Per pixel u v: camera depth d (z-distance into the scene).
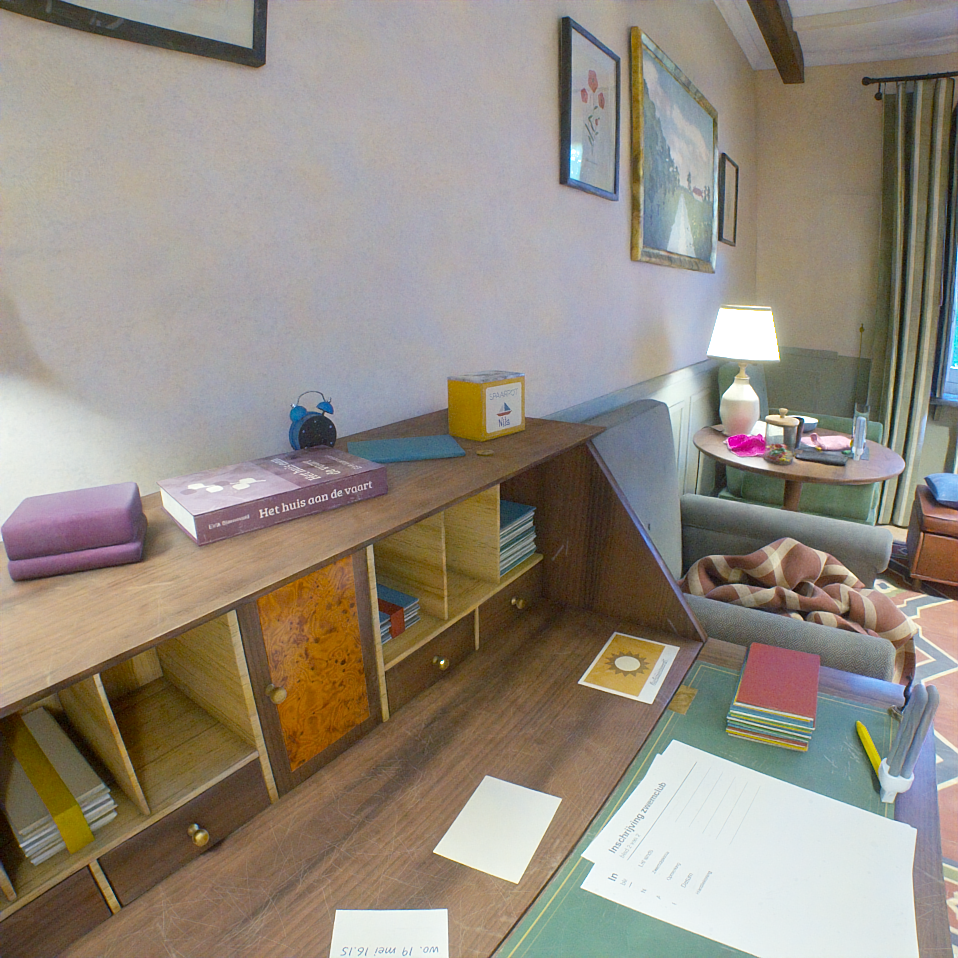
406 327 1.001
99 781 0.439
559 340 1.449
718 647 0.852
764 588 1.367
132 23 0.511
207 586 0.430
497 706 0.750
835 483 1.690
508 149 1.154
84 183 0.536
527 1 1.119
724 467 3.320
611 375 1.744
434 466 0.726
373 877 0.497
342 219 0.846
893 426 2.995
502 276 1.209
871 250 3.024
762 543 1.643
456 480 0.671
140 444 0.654
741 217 2.995
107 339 0.598
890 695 0.695
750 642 1.080
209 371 0.716
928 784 0.538
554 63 1.245
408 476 0.689
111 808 0.442
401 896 0.477
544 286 1.353
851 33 2.520
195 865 0.493
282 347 0.803
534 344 1.354
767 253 3.404
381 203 0.903
